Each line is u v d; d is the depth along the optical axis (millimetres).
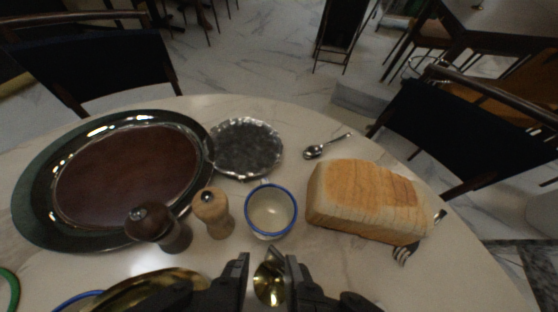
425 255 383
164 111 510
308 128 563
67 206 373
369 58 2428
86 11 636
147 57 754
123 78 768
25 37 1516
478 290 358
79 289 312
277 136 500
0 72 1436
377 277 353
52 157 412
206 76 1934
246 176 418
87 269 326
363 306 80
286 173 465
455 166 678
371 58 2432
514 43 1157
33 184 377
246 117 528
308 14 3111
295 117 587
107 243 325
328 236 386
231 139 484
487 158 601
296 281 97
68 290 310
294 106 617
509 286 367
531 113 534
